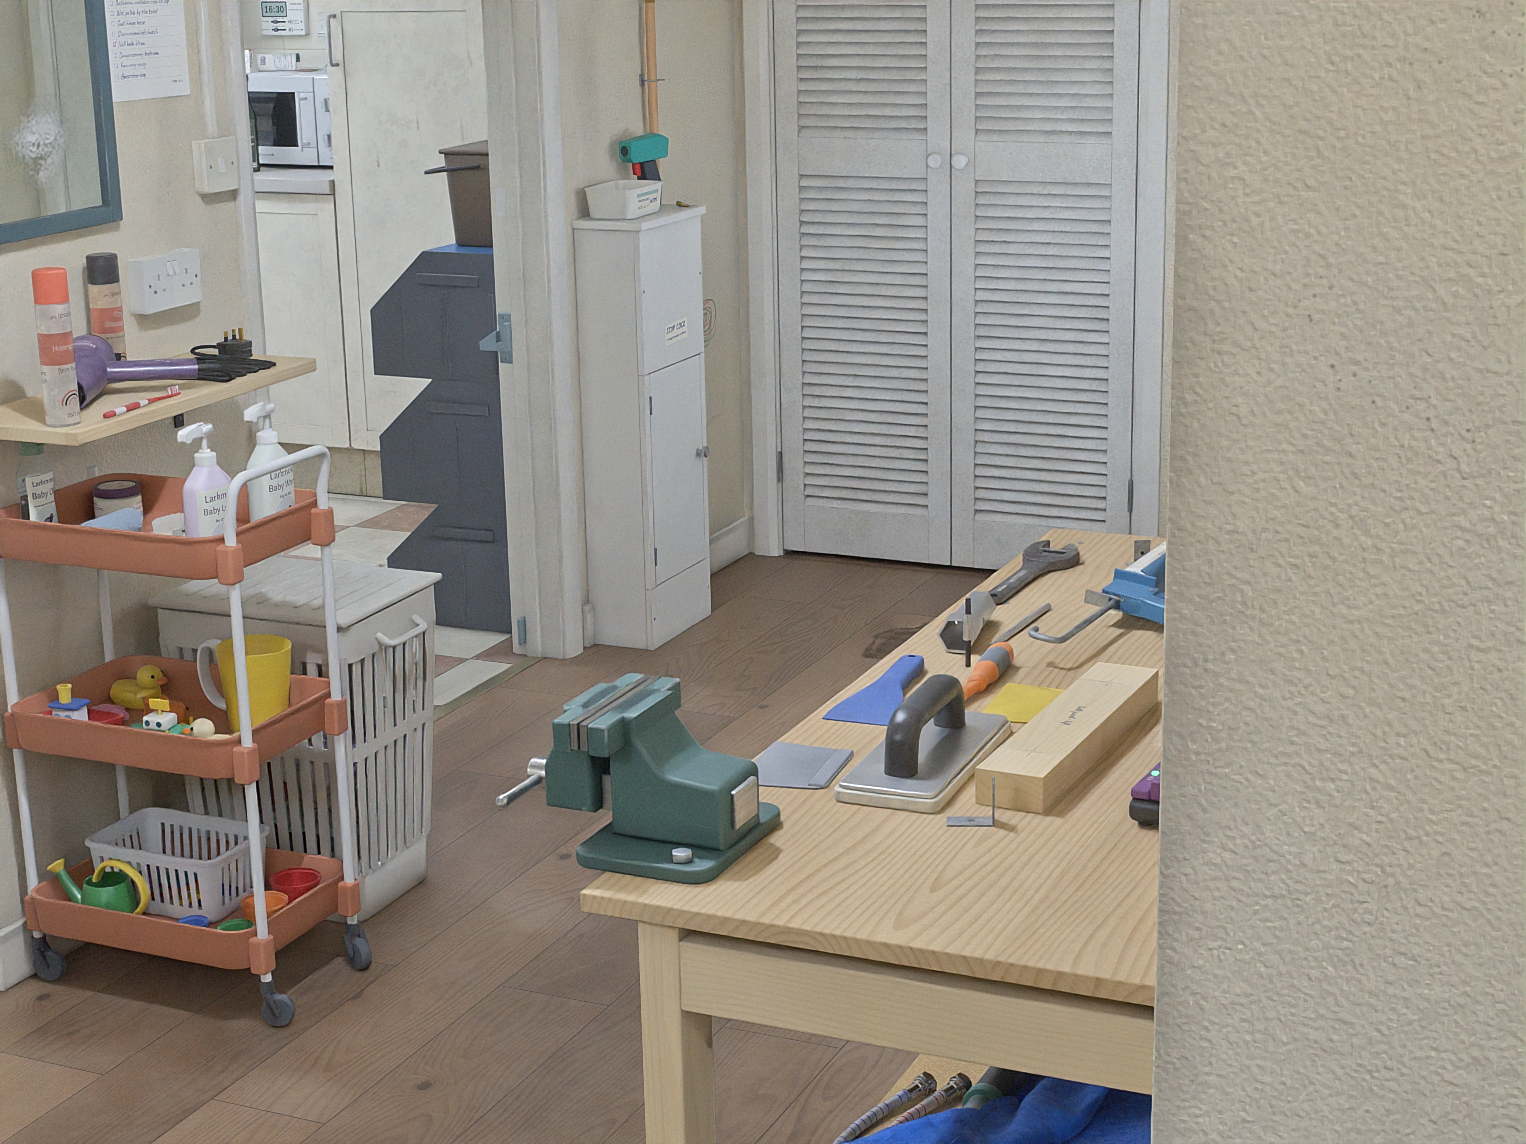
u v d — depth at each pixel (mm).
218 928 3653
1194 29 1281
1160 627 2714
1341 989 1382
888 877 2042
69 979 3821
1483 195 1241
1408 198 1257
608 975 3797
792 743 2363
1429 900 1347
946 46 5678
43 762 3838
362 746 3920
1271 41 1266
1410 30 1236
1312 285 1289
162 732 3547
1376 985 1372
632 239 5197
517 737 4887
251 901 3758
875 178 5850
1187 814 1394
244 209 4157
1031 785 2174
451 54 6362
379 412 6736
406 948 3911
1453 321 1263
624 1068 3494
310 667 3866
